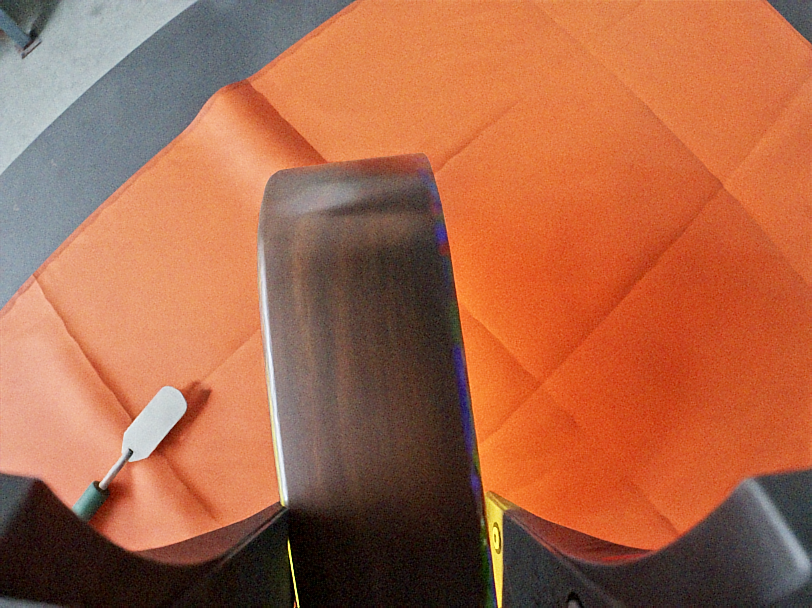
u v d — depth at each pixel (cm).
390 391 12.2
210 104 23.7
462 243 23.7
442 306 12.6
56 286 22.8
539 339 23.0
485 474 22.1
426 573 11.5
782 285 23.8
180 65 25.0
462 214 23.9
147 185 23.8
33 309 22.6
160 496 21.0
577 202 24.2
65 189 23.7
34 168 23.9
